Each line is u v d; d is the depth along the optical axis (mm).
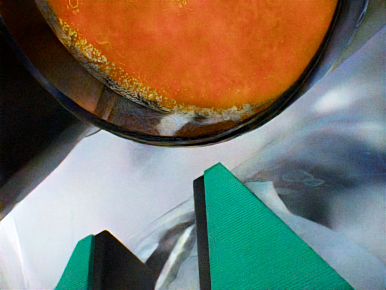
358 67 258
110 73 177
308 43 152
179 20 163
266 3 153
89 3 172
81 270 104
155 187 313
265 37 155
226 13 158
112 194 325
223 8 158
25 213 352
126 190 320
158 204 315
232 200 96
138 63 171
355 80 260
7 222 359
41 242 353
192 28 162
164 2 164
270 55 156
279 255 85
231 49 160
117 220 328
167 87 170
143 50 170
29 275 363
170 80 169
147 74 171
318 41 151
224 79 163
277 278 83
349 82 261
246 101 163
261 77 159
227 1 157
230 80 162
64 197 338
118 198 324
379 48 253
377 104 259
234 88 162
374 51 254
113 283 103
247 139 286
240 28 157
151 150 308
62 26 179
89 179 328
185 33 164
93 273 103
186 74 167
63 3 176
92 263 105
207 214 97
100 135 318
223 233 93
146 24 167
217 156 295
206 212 97
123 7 169
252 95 161
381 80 256
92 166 325
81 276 103
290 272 83
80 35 176
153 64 170
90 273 103
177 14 163
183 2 161
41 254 355
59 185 337
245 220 92
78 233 340
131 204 321
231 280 87
